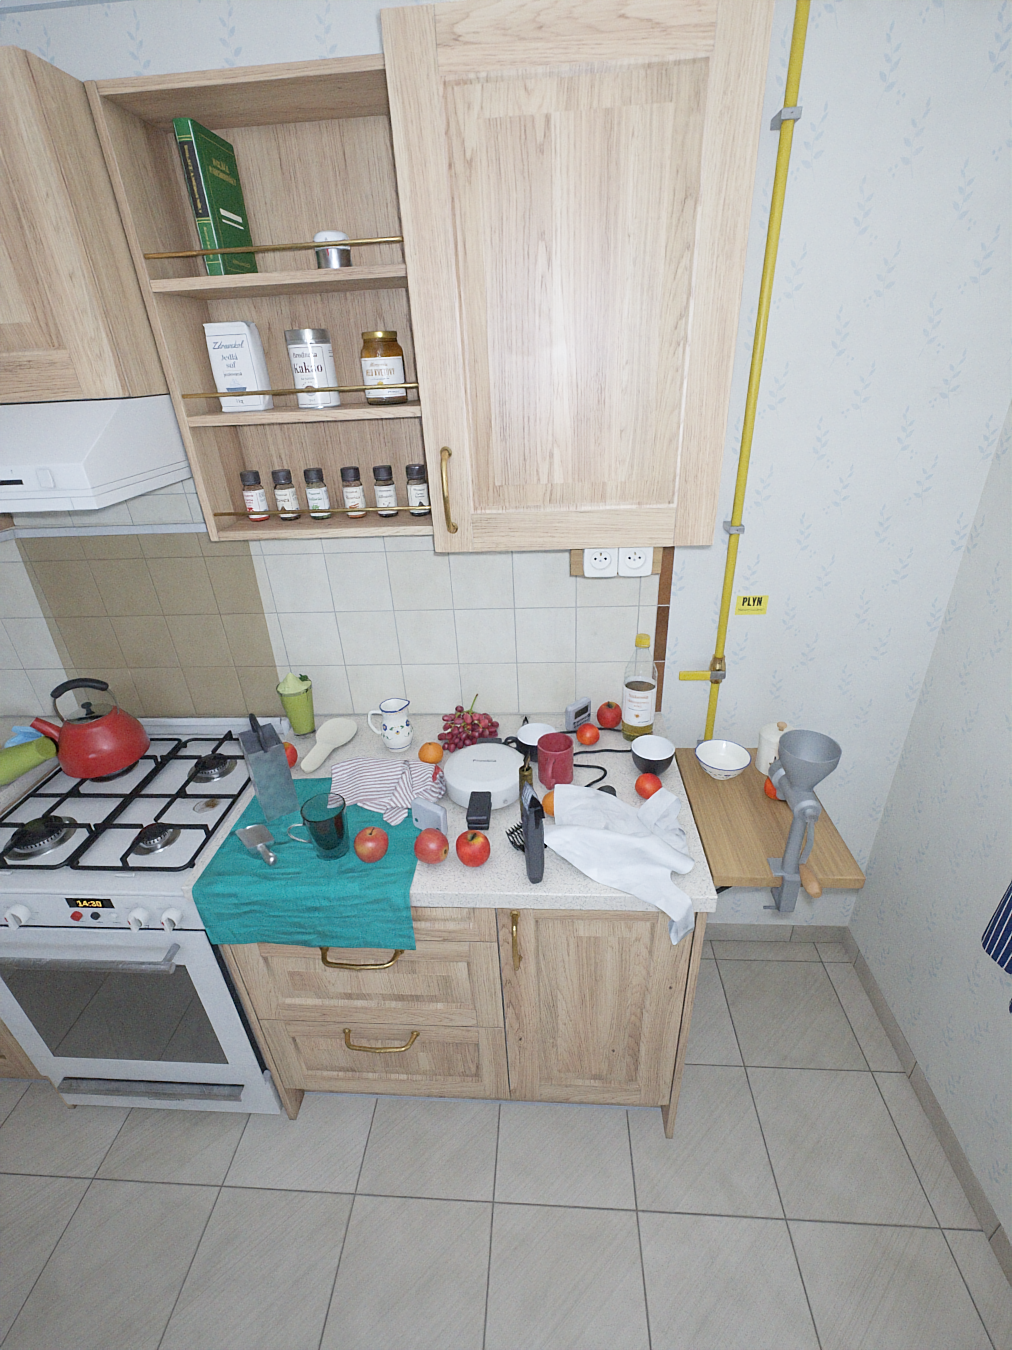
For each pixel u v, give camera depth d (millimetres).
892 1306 1243
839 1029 1745
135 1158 1542
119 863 1273
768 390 1255
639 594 1470
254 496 1297
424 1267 1331
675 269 890
